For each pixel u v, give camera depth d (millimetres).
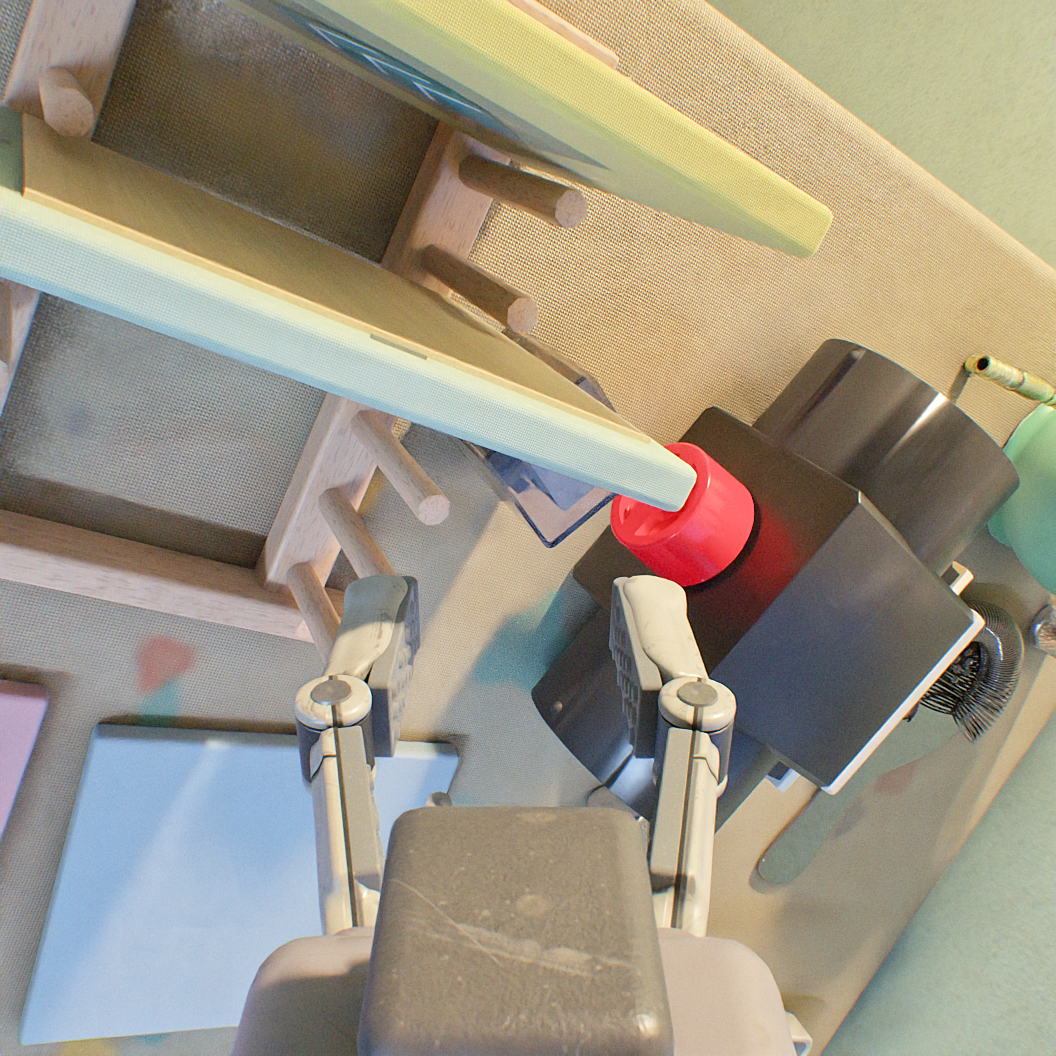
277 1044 93
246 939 347
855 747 325
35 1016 325
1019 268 372
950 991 531
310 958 102
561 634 359
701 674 165
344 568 312
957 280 363
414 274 266
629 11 274
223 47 238
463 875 84
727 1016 96
